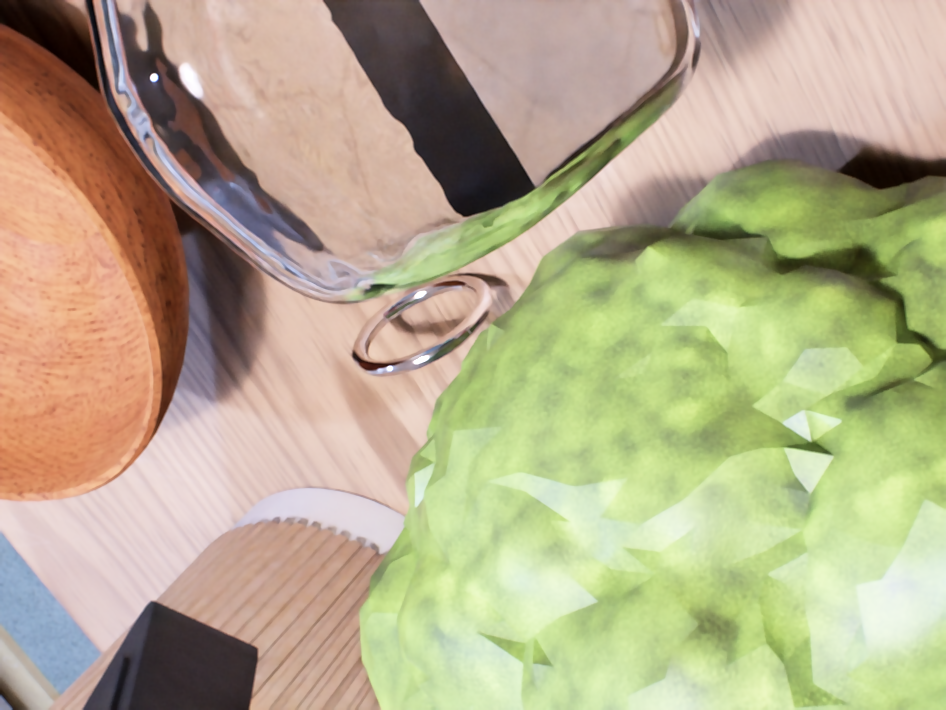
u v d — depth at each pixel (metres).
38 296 0.430
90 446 0.410
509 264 0.389
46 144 0.343
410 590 0.295
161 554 0.500
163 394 0.374
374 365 0.377
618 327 0.284
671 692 0.252
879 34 0.324
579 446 0.274
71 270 0.425
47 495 0.408
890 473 0.258
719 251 0.290
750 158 0.350
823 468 0.265
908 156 0.337
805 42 0.330
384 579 0.320
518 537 0.275
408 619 0.293
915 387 0.269
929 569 0.252
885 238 0.298
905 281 0.289
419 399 0.424
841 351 0.273
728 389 0.274
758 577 0.260
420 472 0.307
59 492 0.406
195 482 0.474
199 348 0.442
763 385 0.273
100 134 0.356
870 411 0.266
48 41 0.398
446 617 0.285
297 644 0.409
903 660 0.254
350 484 0.452
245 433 0.455
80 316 0.425
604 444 0.273
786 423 0.271
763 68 0.337
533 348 0.288
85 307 0.424
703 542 0.261
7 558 1.818
